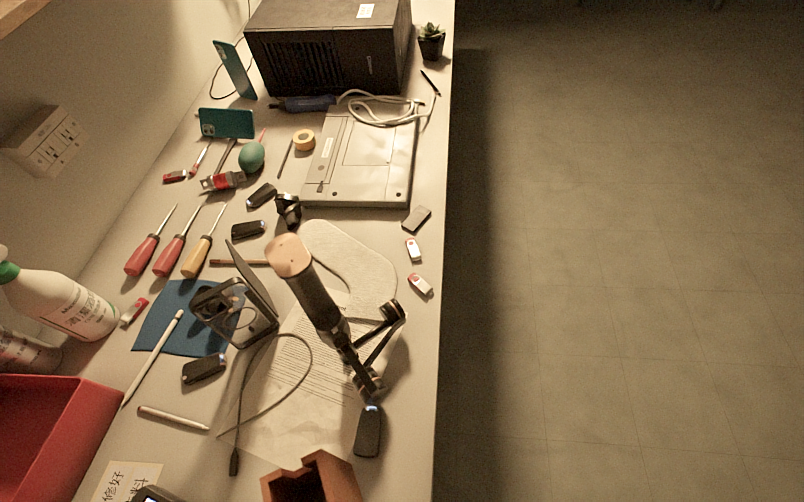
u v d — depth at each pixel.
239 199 0.883
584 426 1.303
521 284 1.619
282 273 0.397
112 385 0.657
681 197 1.825
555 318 1.526
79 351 0.696
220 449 0.589
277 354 0.668
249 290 0.582
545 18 2.838
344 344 0.553
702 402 1.323
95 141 0.825
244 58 1.231
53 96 0.741
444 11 1.323
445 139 0.953
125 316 0.718
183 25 1.075
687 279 1.584
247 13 1.393
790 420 1.279
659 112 2.174
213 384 0.646
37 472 0.517
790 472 1.201
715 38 2.544
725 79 2.299
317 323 0.490
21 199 0.692
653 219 1.764
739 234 1.690
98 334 0.695
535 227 1.780
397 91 1.056
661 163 1.955
